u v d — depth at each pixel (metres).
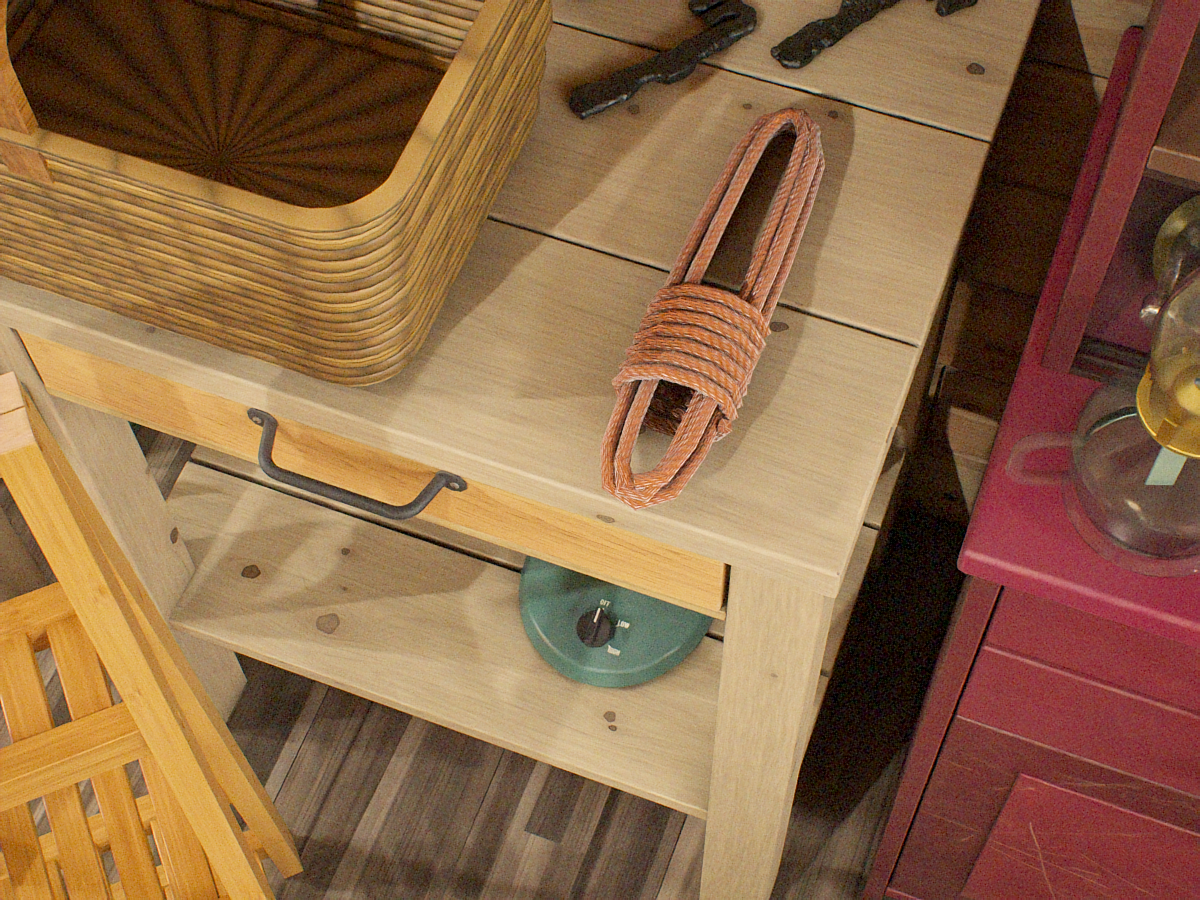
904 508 1.981
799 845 1.786
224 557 1.666
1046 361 1.146
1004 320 1.633
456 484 1.171
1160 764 1.275
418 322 1.082
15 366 1.282
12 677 1.013
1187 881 1.417
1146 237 1.202
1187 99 0.976
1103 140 1.243
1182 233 1.198
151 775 1.236
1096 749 1.292
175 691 1.167
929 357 1.578
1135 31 1.290
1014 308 1.614
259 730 1.854
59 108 1.211
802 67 1.225
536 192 1.179
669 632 1.593
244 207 0.915
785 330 1.124
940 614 1.904
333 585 1.650
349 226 0.909
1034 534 1.096
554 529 1.181
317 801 1.816
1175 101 0.975
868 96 1.214
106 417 1.403
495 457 1.083
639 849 1.786
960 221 1.162
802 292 1.137
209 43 1.237
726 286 1.143
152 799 1.227
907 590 1.918
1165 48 0.902
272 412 1.132
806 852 1.782
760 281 1.091
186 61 1.229
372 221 0.913
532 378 1.110
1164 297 1.045
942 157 1.187
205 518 1.686
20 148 0.955
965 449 1.827
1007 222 1.524
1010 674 1.245
